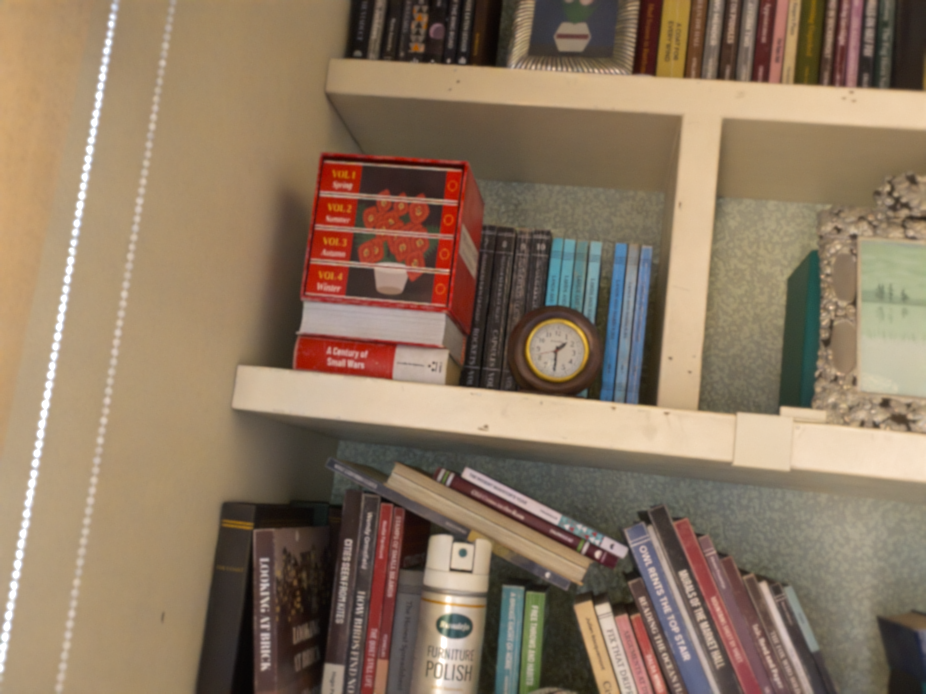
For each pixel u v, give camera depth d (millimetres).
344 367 1052
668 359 1155
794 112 1182
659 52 1315
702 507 1417
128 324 806
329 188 1082
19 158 576
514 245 1218
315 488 1391
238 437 1075
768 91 1189
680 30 1315
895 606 1367
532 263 1202
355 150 1430
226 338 1015
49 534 718
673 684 1017
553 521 1090
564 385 1062
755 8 1307
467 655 1009
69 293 714
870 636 1365
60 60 609
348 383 1031
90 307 744
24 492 682
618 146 1324
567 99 1217
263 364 1132
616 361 1283
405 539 1152
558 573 1078
